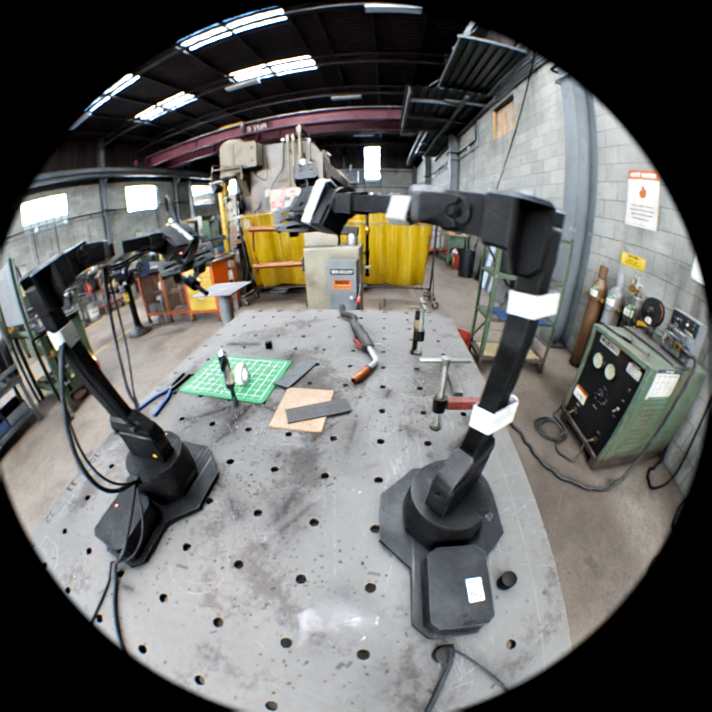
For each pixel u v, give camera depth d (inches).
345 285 72.61
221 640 8.61
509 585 10.24
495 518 14.50
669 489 35.58
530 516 14.50
